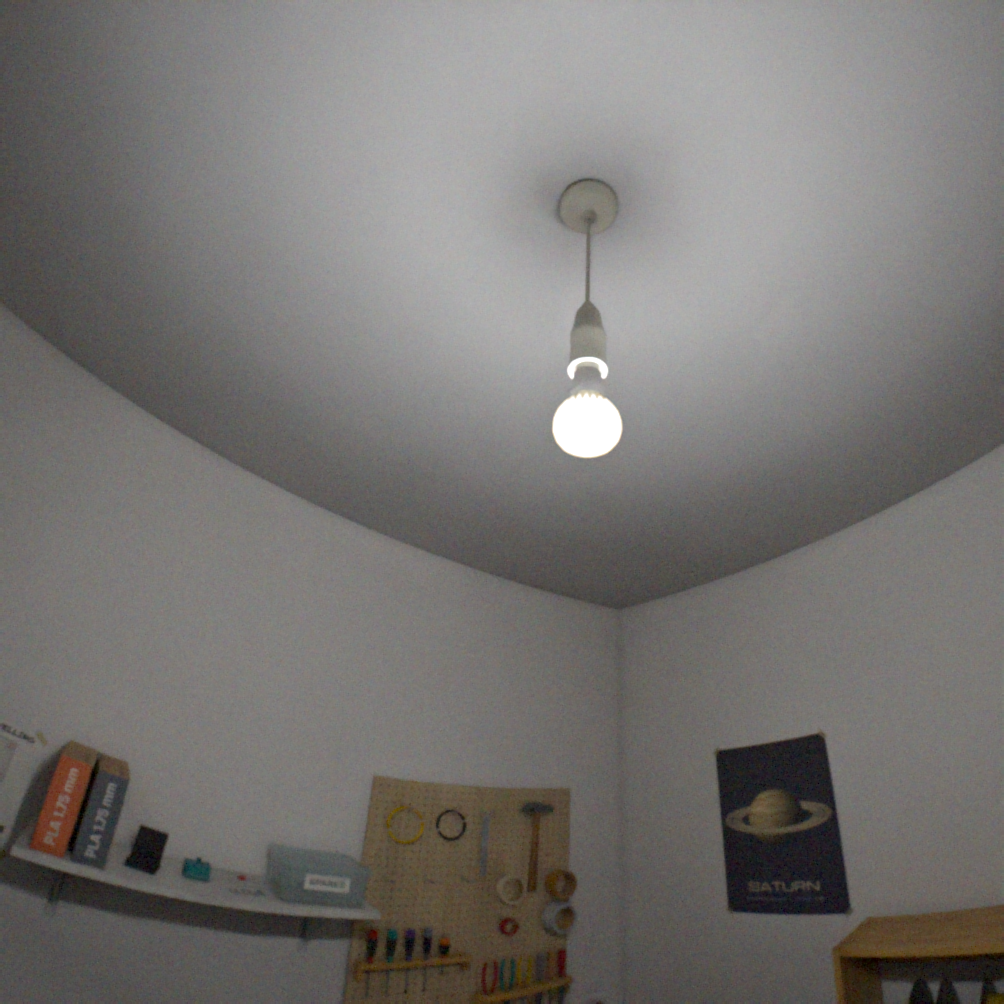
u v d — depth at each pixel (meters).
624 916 0.896
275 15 0.537
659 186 0.698
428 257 0.780
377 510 1.370
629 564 1.575
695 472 1.172
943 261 0.765
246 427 1.130
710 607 1.648
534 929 0.747
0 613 0.532
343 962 0.459
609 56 0.586
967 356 0.921
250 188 0.699
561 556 1.531
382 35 0.565
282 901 0.456
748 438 1.081
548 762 1.265
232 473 1.246
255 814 0.654
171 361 0.981
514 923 0.707
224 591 1.017
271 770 0.768
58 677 0.555
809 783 0.949
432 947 0.586
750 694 1.299
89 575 0.765
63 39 0.507
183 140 0.640
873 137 0.635
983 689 0.804
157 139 0.635
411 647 1.289
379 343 0.906
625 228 0.742
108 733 0.559
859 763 0.900
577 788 1.241
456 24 0.560
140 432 1.091
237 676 0.889
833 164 0.665
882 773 0.834
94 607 0.729
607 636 1.820
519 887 0.828
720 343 0.889
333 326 0.882
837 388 0.974
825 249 0.757
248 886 0.467
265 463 1.244
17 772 0.348
